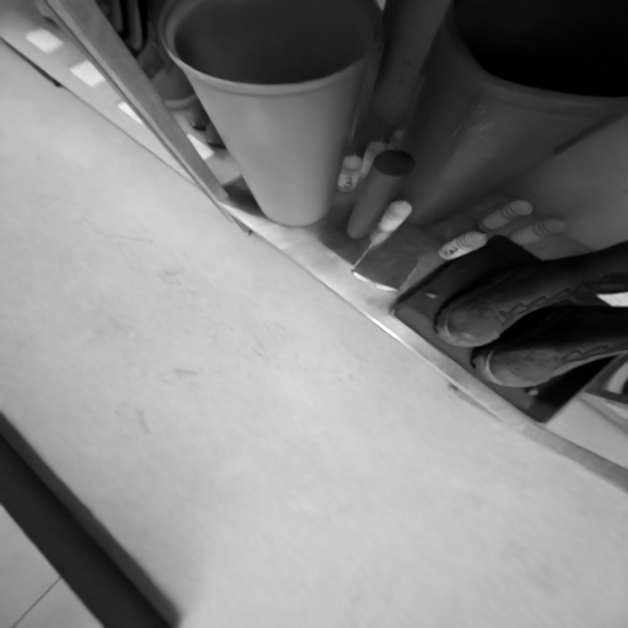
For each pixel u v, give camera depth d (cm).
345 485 51.4
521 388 36.5
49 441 53.5
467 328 32.0
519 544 49.0
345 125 22.1
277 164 24.3
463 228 42.5
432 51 21.4
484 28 23.4
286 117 18.4
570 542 49.0
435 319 38.7
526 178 40.5
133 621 43.9
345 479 51.6
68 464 52.5
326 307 59.6
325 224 42.7
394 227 39.8
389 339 57.9
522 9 22.3
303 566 48.4
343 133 23.1
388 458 52.4
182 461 52.5
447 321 35.2
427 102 22.8
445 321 35.3
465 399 48.3
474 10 21.4
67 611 37.4
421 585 47.6
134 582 48.0
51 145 70.2
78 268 62.1
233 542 49.3
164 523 50.1
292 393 55.4
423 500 50.7
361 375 56.1
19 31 58.3
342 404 54.8
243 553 48.9
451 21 17.5
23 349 57.8
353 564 48.4
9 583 36.1
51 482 51.8
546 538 49.2
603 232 39.6
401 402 54.9
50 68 55.8
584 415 54.1
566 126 18.6
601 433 53.3
